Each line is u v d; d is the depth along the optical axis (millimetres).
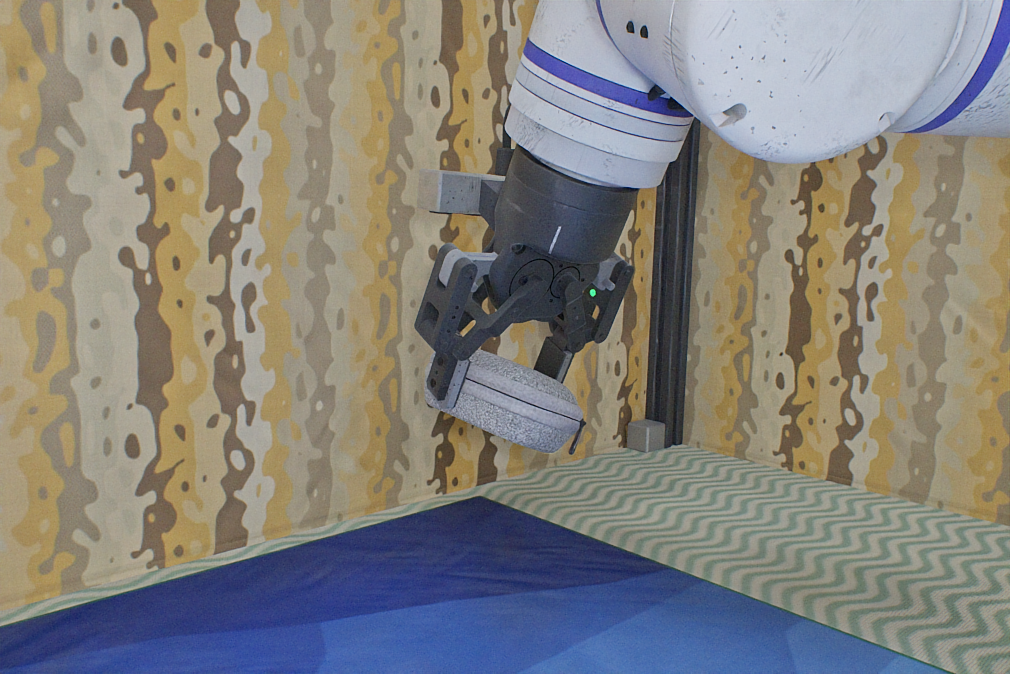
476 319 522
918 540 675
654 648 493
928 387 750
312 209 630
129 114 536
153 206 552
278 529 641
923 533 691
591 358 862
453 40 699
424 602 542
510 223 497
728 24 291
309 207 628
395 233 682
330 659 471
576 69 439
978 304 717
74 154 517
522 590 563
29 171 502
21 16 491
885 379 776
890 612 550
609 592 564
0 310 500
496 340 770
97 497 550
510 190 497
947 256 731
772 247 844
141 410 562
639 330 910
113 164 533
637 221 886
